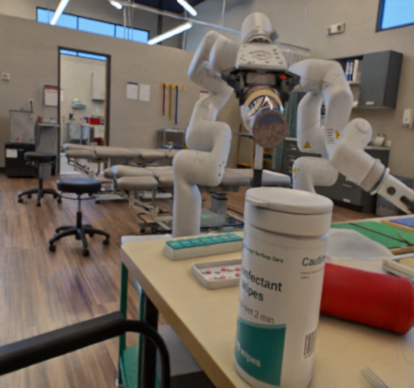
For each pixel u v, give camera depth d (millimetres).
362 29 5962
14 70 6122
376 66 5384
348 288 575
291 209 385
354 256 931
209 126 1159
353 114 6144
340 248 987
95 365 1654
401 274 802
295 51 6761
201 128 1165
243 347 438
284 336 408
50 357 643
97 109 11283
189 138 1182
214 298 643
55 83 6473
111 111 7055
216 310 602
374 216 5333
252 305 422
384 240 1034
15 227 3474
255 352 423
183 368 1151
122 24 11263
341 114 1110
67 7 10412
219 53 857
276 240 396
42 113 6444
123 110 7171
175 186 1157
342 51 6323
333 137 1113
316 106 1305
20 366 616
